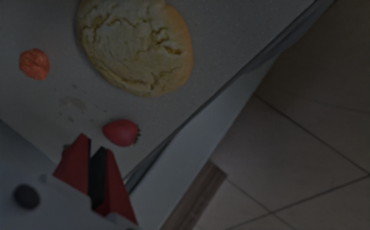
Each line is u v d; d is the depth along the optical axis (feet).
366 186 4.501
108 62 0.990
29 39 1.233
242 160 5.414
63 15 1.068
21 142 1.811
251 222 6.175
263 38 0.769
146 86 0.978
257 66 1.137
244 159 5.379
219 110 1.981
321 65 3.908
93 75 1.158
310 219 5.367
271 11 0.726
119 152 1.344
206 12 0.806
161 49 0.878
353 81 3.823
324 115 4.240
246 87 2.048
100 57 1.002
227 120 1.965
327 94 4.067
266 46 0.779
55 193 0.325
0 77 1.503
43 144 1.656
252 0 0.734
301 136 4.588
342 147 4.360
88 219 0.323
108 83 1.141
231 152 5.441
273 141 4.881
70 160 0.443
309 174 4.878
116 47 0.938
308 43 3.845
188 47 0.867
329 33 3.669
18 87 1.470
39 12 1.120
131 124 1.151
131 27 0.884
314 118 4.335
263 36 0.767
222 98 2.008
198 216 4.800
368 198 4.590
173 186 1.809
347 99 3.974
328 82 3.978
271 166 5.168
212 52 0.860
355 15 3.444
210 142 1.910
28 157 1.788
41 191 0.318
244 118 4.919
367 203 4.643
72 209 0.322
